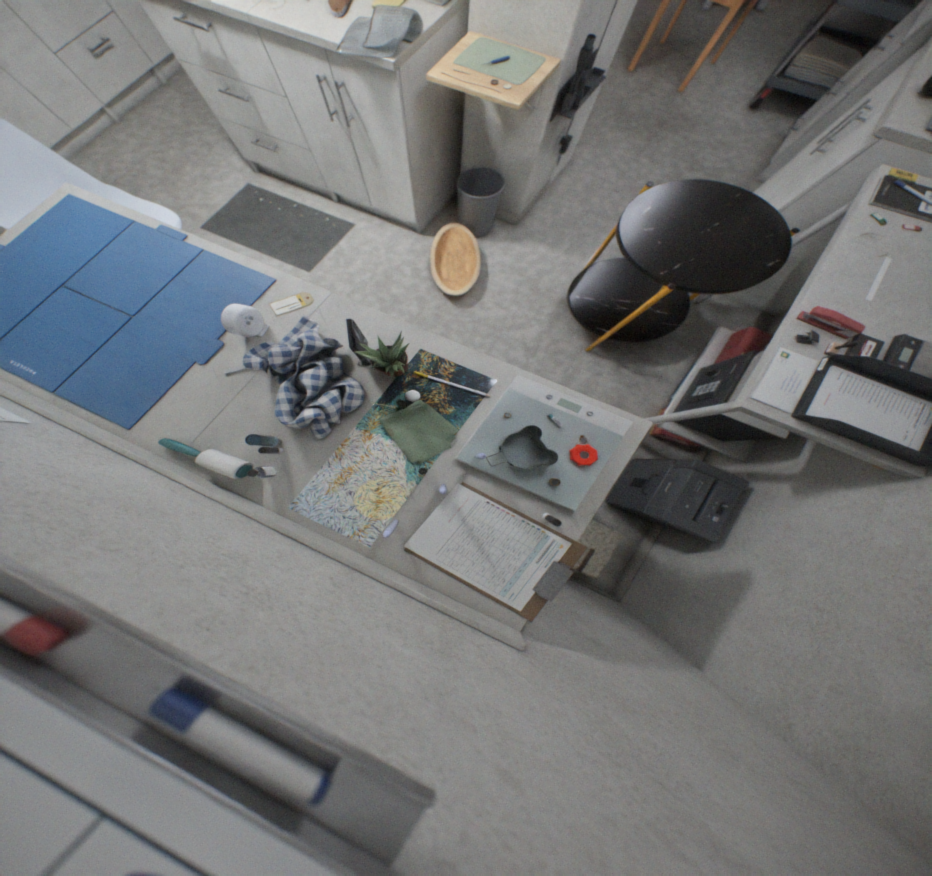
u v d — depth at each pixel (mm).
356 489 706
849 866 421
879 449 814
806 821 474
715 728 638
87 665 237
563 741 417
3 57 1606
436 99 1313
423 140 1404
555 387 756
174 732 228
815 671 750
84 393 751
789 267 1492
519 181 1621
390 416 718
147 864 172
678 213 1148
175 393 755
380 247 1869
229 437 733
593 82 1323
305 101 1340
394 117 1240
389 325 791
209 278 814
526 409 719
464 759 329
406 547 678
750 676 848
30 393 756
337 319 795
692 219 1143
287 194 1949
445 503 696
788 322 903
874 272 931
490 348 1734
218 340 777
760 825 423
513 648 599
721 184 1175
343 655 396
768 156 2001
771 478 1167
